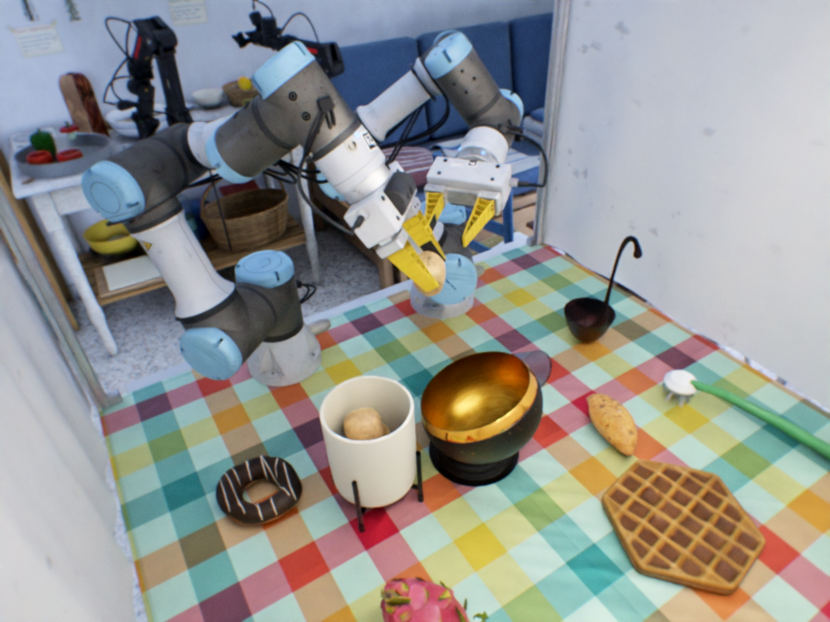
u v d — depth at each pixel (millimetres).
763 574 685
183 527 764
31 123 2419
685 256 1018
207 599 685
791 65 769
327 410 719
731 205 912
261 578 703
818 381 891
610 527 742
